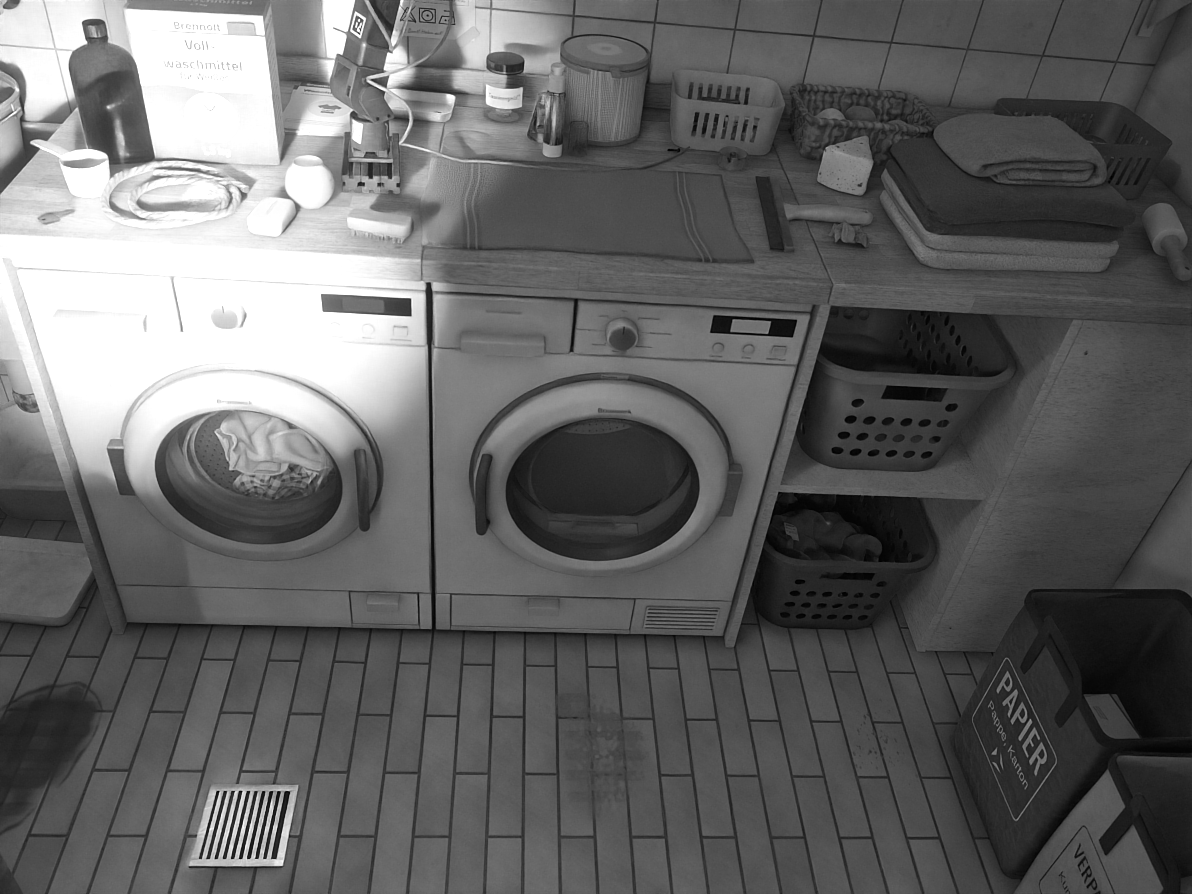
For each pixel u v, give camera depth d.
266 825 1.725
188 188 1.556
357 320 1.565
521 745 1.897
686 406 1.687
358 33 1.504
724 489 1.792
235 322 1.531
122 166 1.590
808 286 1.524
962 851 1.820
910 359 2.123
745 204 1.702
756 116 1.803
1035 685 1.692
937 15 1.913
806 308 1.595
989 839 1.844
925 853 1.810
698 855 1.765
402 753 1.860
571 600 2.025
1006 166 1.533
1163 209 1.730
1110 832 1.476
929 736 2.003
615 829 1.787
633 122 1.826
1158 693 1.833
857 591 2.081
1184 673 1.767
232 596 1.967
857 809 1.864
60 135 1.650
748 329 1.611
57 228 1.431
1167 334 1.654
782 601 2.108
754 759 1.924
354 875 1.679
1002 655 1.798
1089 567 2.018
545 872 1.714
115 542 1.854
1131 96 2.036
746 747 1.942
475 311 1.565
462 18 1.872
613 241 1.549
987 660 2.167
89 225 1.445
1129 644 1.860
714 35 1.916
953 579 2.021
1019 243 1.584
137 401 1.658
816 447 1.874
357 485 1.676
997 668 1.814
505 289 1.545
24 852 1.655
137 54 1.505
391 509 1.836
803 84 1.926
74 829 1.692
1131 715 1.905
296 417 1.631
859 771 1.926
